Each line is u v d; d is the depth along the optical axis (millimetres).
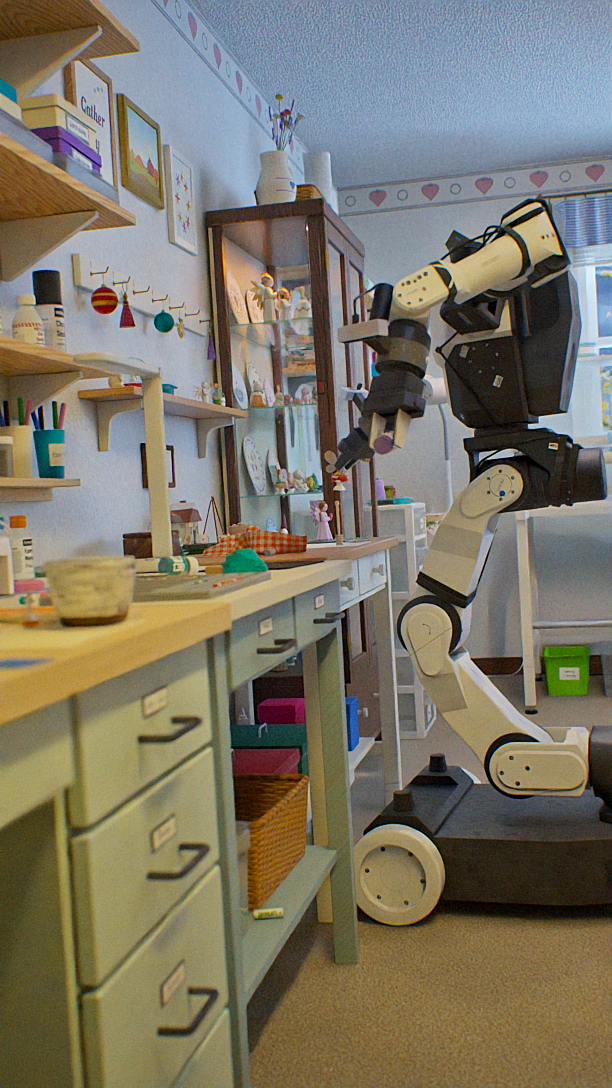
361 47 3912
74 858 1030
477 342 2450
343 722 2212
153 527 2282
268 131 4339
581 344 4934
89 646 1032
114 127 2774
